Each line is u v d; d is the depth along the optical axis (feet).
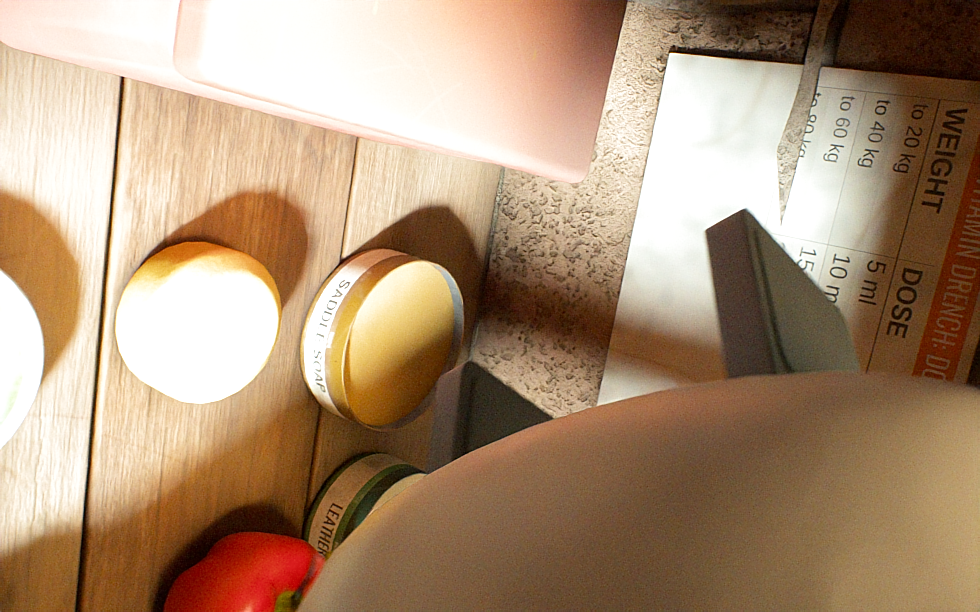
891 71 1.493
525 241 1.945
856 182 1.513
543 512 0.171
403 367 1.699
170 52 0.821
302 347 1.564
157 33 0.821
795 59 1.582
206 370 1.262
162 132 1.247
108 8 0.865
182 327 1.209
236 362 1.303
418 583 0.179
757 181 1.612
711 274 0.247
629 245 1.798
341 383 1.526
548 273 1.916
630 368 1.787
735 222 0.252
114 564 1.373
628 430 0.177
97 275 1.222
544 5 1.145
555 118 1.235
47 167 1.127
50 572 1.284
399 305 1.639
